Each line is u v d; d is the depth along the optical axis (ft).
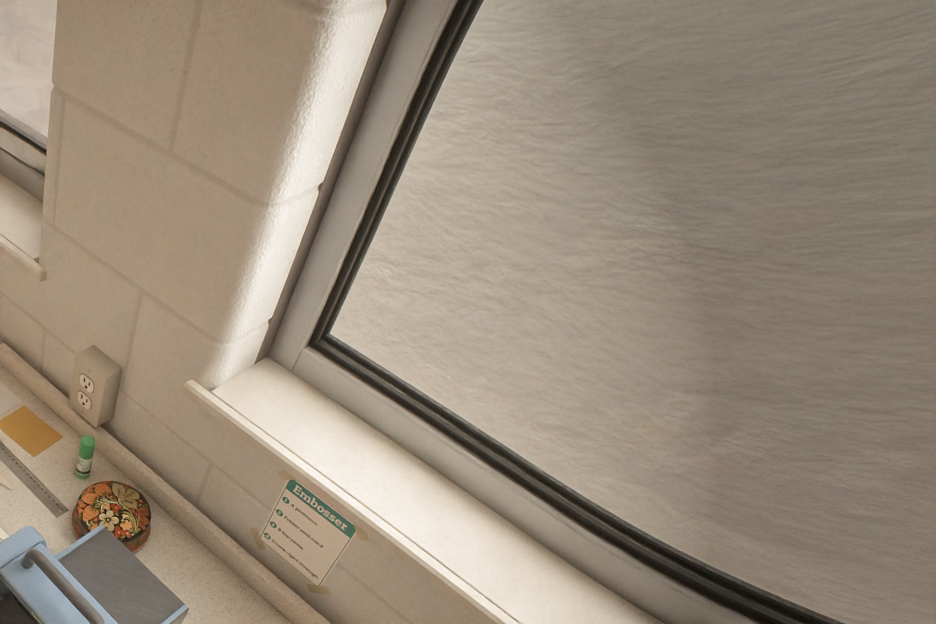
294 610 3.401
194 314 3.205
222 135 2.680
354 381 3.232
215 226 2.897
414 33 2.409
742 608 2.542
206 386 3.373
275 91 2.437
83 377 3.865
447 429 3.029
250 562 3.520
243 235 2.809
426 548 2.822
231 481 3.533
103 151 3.193
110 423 4.112
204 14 2.509
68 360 4.156
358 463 3.102
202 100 2.679
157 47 2.724
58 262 3.810
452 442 3.014
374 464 3.104
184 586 3.555
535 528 2.865
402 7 2.401
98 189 3.326
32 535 3.093
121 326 3.638
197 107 2.710
